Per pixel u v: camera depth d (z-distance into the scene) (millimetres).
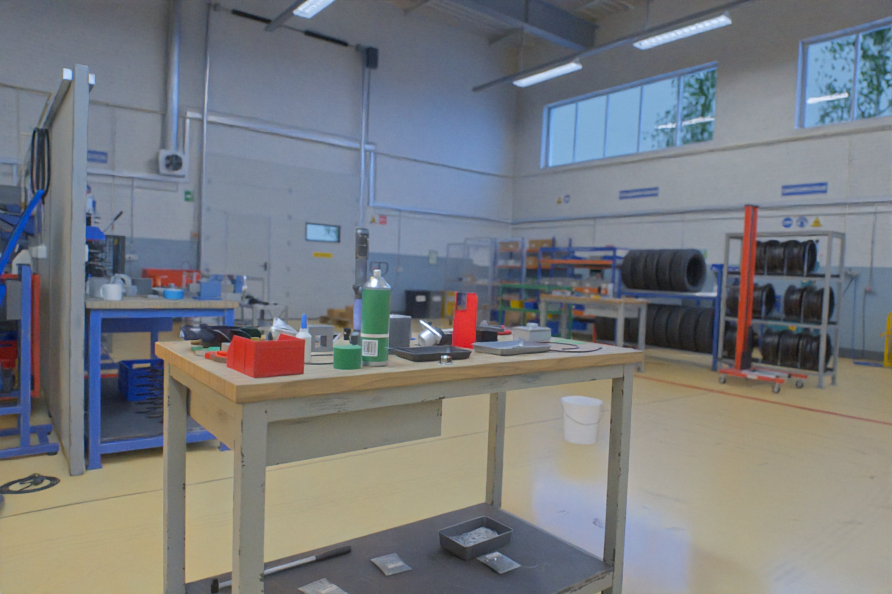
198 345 1643
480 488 3007
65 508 2539
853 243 9403
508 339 2116
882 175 9082
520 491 2990
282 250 11630
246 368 1233
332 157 12300
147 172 10187
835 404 5580
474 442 3809
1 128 8910
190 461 3232
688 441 4074
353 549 2005
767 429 4509
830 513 2859
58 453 3243
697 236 11487
